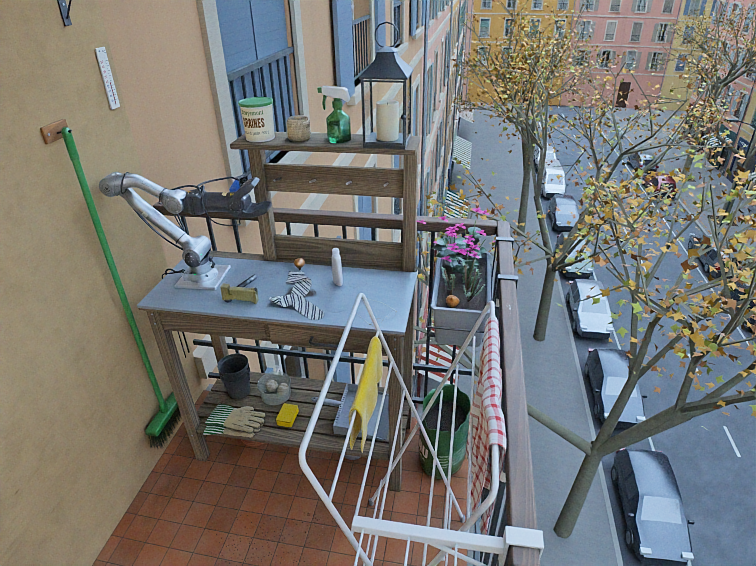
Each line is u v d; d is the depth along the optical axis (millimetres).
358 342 1600
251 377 2289
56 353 1535
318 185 1724
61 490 1587
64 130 1432
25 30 1313
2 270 1319
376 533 843
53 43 1414
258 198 1775
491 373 1094
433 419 2059
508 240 1647
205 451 2129
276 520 1905
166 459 2153
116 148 1735
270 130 1575
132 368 1928
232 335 1704
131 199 1654
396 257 1822
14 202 1339
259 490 2020
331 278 1795
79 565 1685
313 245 1859
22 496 1429
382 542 1824
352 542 1040
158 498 1988
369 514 1922
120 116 1739
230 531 1867
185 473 2091
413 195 1662
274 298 1646
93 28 1564
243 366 2192
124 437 1904
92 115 1603
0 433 1344
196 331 1726
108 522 1833
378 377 1456
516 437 967
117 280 1717
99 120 1637
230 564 1758
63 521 1601
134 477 1983
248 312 1628
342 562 1762
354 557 1777
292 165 1702
